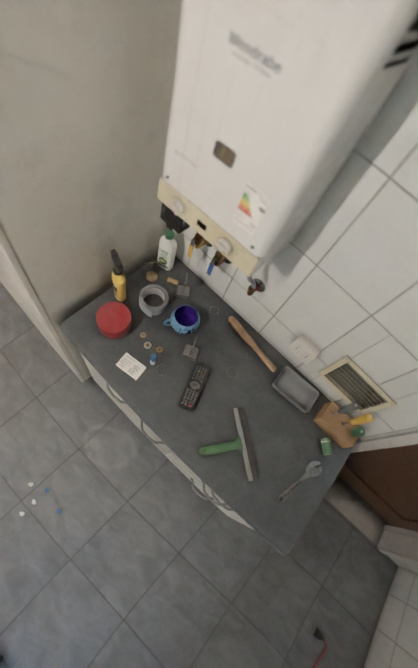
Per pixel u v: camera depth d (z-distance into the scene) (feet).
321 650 4.779
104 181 2.433
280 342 3.734
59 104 1.648
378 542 5.834
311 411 3.629
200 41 1.368
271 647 4.638
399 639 4.713
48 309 3.132
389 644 4.770
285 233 2.105
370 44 0.975
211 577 4.918
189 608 4.629
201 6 1.261
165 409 3.235
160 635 4.378
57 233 2.453
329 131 1.275
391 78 1.275
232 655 4.474
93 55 1.581
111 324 3.291
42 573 4.369
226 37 1.277
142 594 4.569
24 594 4.206
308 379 3.803
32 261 2.449
